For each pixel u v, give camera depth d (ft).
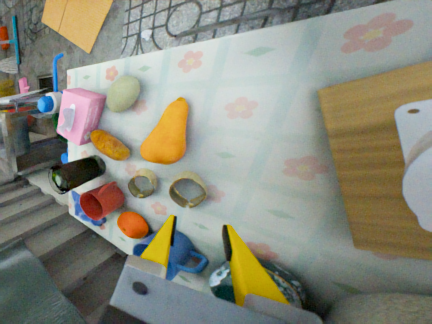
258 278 0.305
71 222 2.548
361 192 0.693
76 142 1.717
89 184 1.998
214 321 0.229
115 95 1.272
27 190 3.344
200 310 0.243
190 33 1.198
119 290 0.286
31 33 6.059
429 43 0.567
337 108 0.688
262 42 0.822
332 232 0.802
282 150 0.855
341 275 0.812
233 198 1.044
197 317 0.236
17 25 6.548
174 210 1.330
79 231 2.279
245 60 0.875
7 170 3.870
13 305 1.265
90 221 2.029
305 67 0.751
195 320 0.233
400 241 0.656
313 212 0.829
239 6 2.408
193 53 1.021
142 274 0.305
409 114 0.583
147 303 0.262
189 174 1.151
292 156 0.836
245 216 1.022
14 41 6.679
